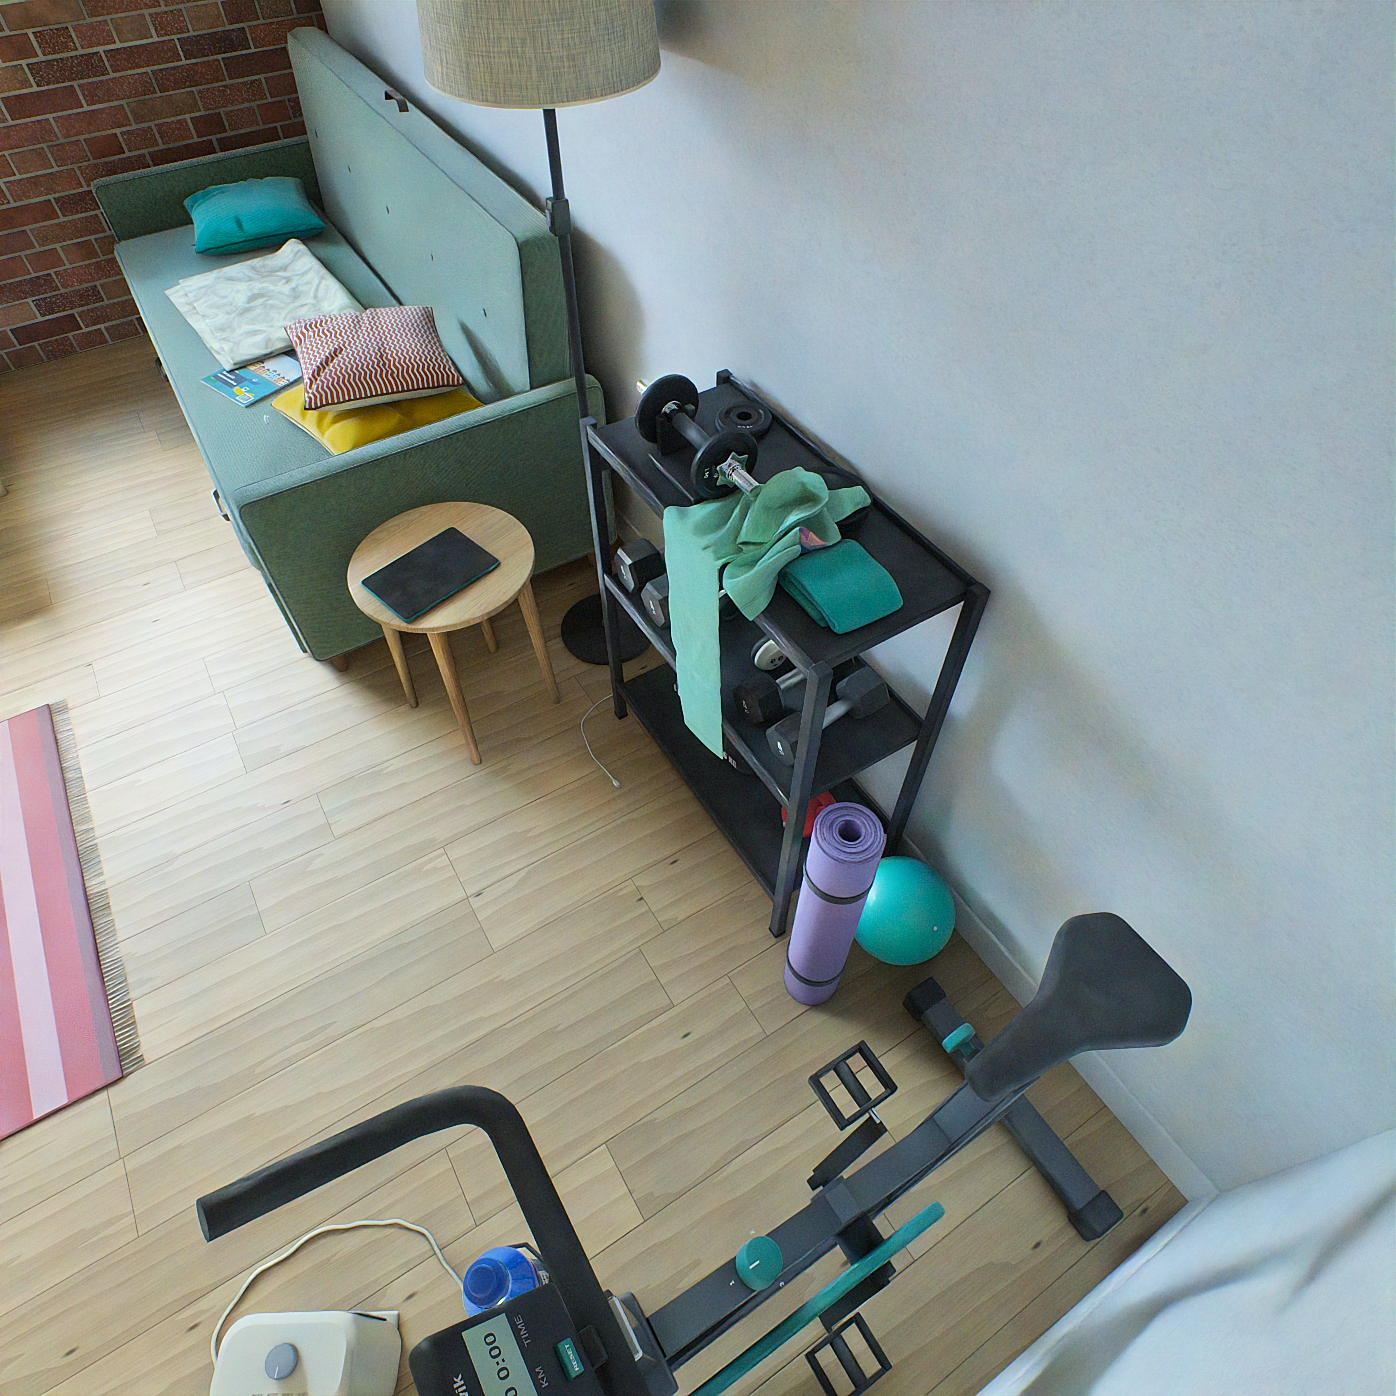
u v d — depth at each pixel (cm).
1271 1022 121.2
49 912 190.9
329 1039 174.2
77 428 305.9
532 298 199.0
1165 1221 153.6
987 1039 173.5
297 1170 63.4
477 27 122.2
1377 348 76.6
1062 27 88.4
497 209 197.6
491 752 217.9
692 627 151.0
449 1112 70.6
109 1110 166.0
